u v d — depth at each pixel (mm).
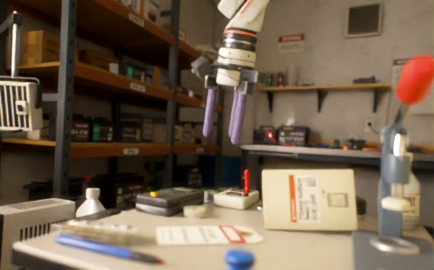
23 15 1583
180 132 2227
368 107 2841
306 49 3082
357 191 2867
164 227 422
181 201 508
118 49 2136
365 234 421
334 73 2968
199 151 2304
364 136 2850
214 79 569
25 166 1627
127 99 2249
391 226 410
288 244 386
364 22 2844
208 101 579
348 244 401
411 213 487
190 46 2124
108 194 1713
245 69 546
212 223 460
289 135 2792
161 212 483
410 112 2592
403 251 354
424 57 274
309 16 3077
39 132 1486
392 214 410
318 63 3031
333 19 2983
